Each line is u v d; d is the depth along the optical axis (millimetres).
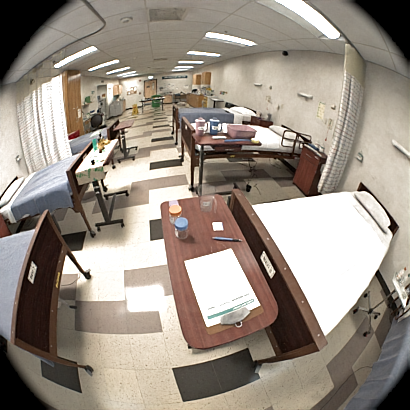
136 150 3464
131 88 8985
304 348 429
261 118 3556
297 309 510
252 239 841
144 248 1621
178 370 830
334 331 973
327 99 1807
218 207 956
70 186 1165
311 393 561
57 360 322
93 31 784
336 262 773
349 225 1017
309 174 2337
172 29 1682
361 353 657
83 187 1425
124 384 628
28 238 619
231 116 3599
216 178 2688
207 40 2482
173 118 3790
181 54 3997
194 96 7953
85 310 996
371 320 897
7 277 315
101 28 811
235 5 829
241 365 885
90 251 1472
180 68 7928
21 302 259
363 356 615
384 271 1187
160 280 1391
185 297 573
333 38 742
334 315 533
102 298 1140
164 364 850
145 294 1269
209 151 2111
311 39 1116
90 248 1500
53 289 615
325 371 687
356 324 944
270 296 589
